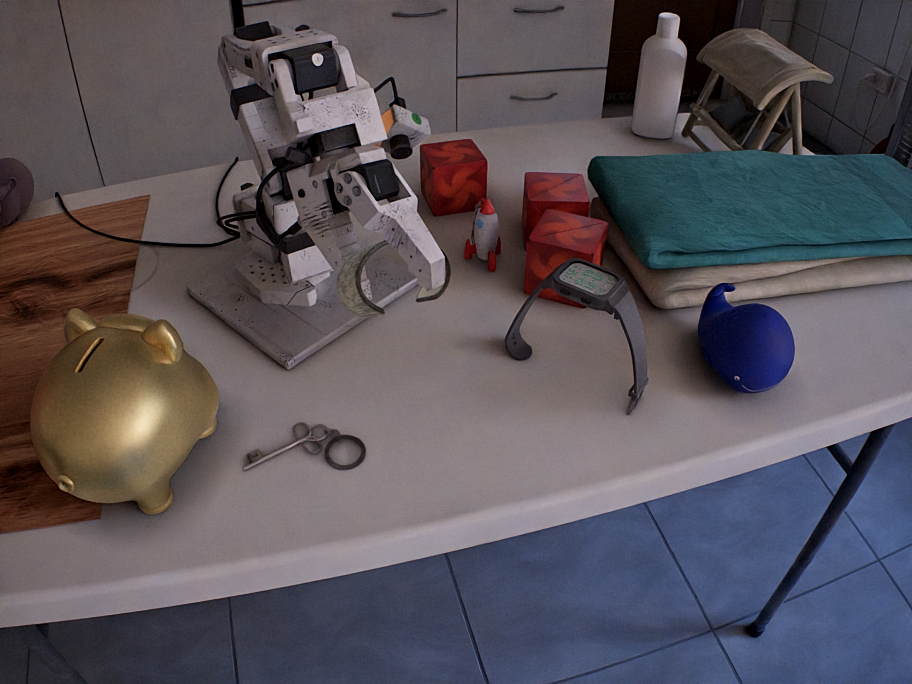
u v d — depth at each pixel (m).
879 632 1.088
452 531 0.450
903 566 1.192
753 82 0.742
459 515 0.451
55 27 1.463
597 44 2.007
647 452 0.491
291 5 1.688
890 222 0.626
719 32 2.808
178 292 0.633
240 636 1.106
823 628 1.107
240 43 0.470
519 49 1.955
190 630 1.106
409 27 1.823
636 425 0.511
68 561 0.408
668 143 0.894
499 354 0.570
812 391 0.538
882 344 0.584
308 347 0.561
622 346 0.579
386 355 0.568
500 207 0.752
